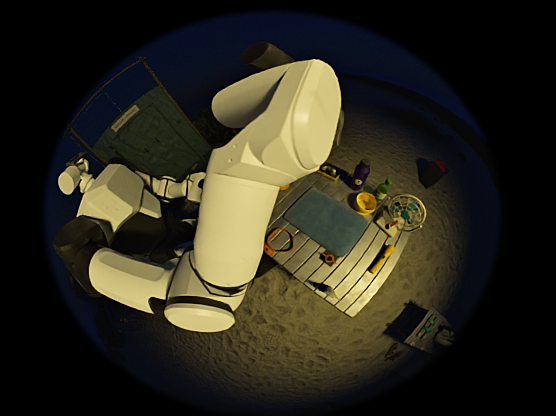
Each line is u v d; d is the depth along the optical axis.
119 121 0.437
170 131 1.115
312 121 0.051
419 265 0.740
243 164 0.066
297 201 0.651
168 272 0.122
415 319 0.425
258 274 1.064
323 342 0.707
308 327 0.844
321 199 0.612
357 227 0.505
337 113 0.075
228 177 0.077
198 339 0.907
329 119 0.066
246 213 0.088
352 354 0.504
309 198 0.628
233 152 0.067
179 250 0.414
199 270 0.103
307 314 0.919
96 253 0.060
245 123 0.108
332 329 0.768
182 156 1.511
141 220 0.232
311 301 0.976
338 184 0.654
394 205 0.384
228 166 0.070
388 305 0.698
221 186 0.079
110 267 0.067
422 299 0.522
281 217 0.653
